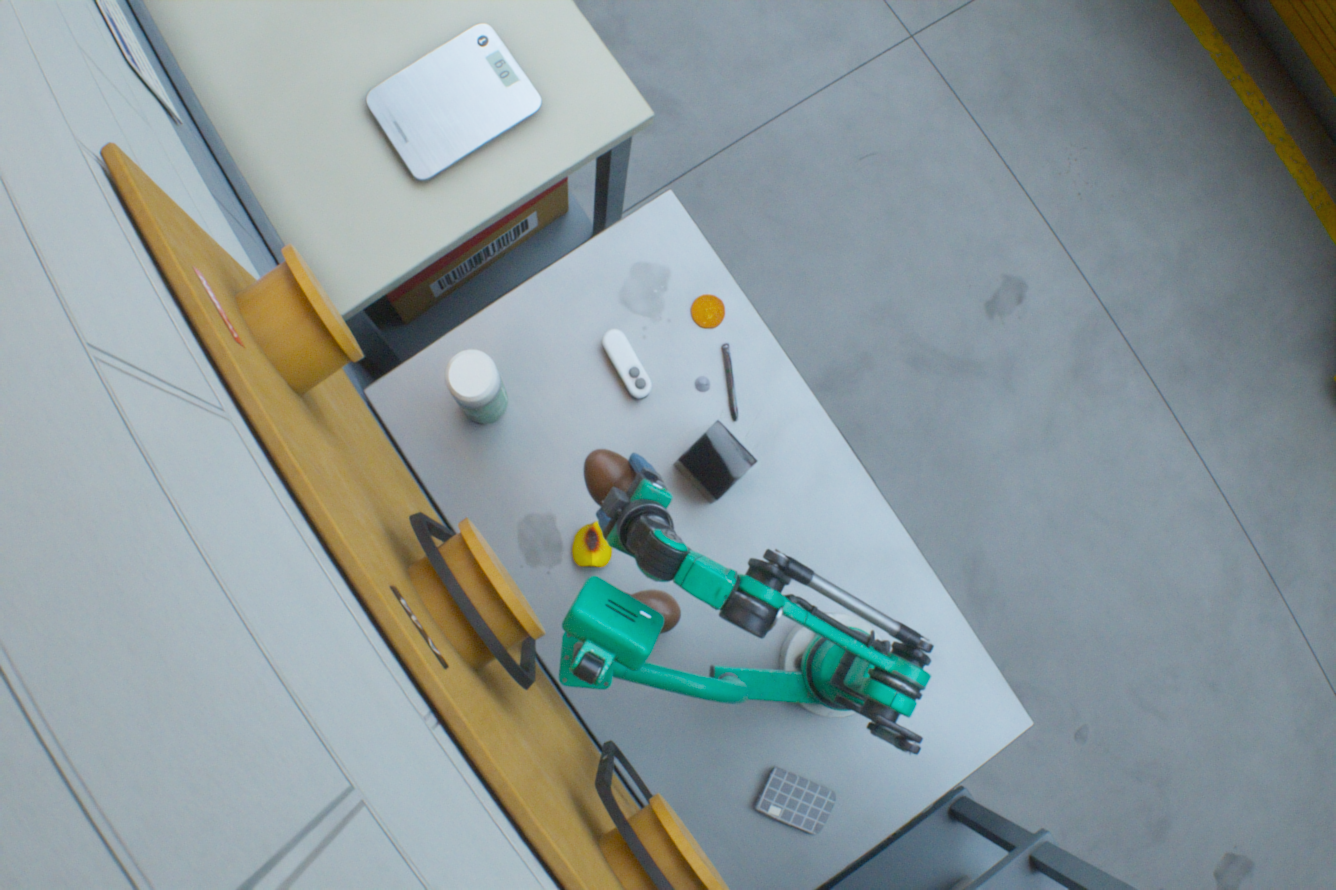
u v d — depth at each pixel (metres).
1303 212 2.716
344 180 1.635
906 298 2.576
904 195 2.603
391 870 0.387
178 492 0.435
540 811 0.669
